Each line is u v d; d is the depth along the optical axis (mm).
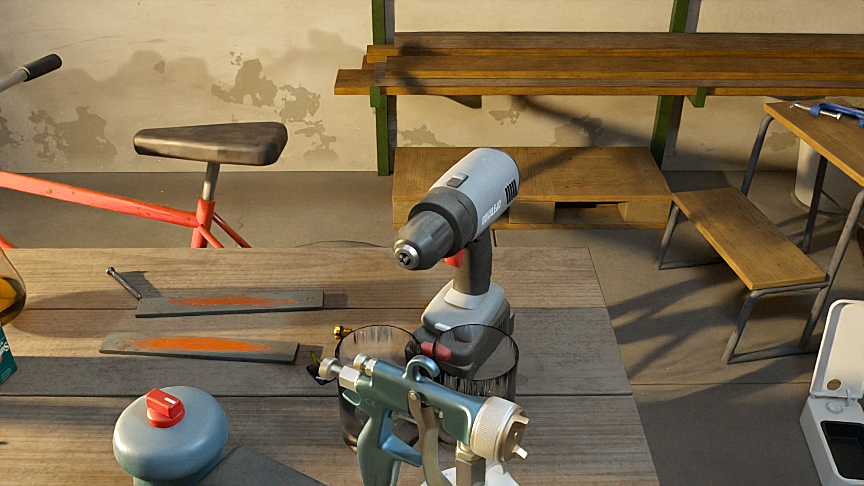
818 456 1723
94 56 2638
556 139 2812
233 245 2472
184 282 1013
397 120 2770
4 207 2665
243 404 833
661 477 1716
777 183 2805
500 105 2744
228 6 2554
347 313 961
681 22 2550
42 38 2603
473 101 2735
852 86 2376
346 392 539
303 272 1032
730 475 1719
